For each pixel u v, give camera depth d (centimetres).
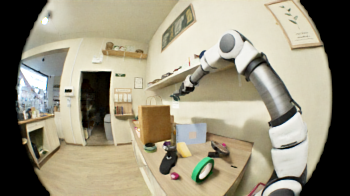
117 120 202.6
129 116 221.6
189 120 92.6
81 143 132.8
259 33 30.2
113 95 200.8
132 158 149.7
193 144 63.5
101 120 445.7
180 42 106.2
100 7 75.4
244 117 45.8
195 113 85.5
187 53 95.0
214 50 26.9
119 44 206.1
